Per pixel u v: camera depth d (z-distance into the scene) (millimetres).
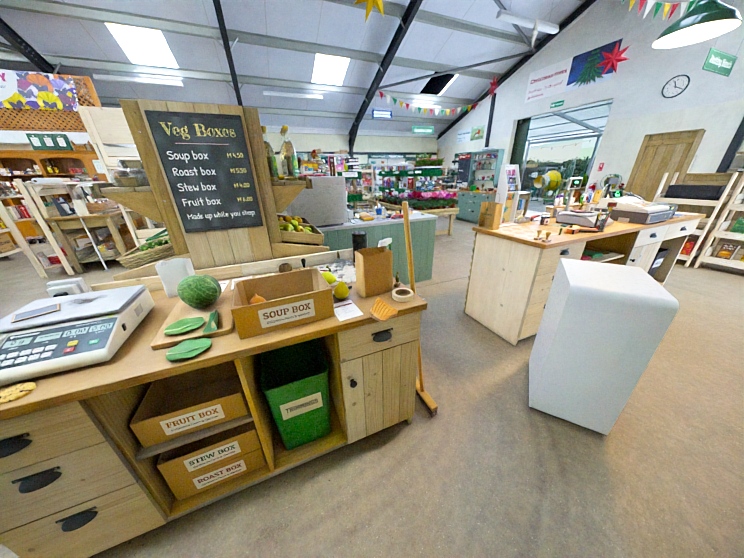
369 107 9263
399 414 1369
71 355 752
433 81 8557
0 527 764
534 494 1148
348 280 1345
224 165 1238
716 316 2452
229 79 6850
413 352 1223
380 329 1081
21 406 655
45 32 5069
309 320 978
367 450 1348
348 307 1081
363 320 1001
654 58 5447
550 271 1873
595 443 1354
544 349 1466
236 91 6955
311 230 1871
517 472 1233
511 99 8543
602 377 1257
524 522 1058
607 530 1029
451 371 1863
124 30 5353
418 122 10640
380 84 8157
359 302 1124
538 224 2310
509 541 1005
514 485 1183
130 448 876
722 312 2516
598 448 1329
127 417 891
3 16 4691
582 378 1308
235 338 897
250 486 1204
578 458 1286
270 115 8783
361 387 1169
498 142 9291
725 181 3571
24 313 846
